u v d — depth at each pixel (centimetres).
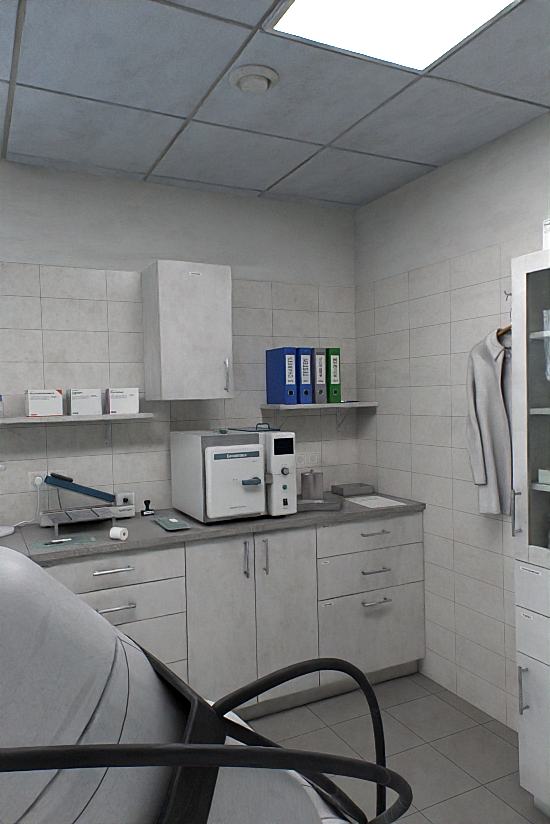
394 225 323.8
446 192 288.5
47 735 16.8
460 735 260.2
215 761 15.4
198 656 256.5
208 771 19.5
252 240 328.1
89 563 235.5
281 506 273.9
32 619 17.7
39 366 280.3
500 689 269.3
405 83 213.2
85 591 235.1
